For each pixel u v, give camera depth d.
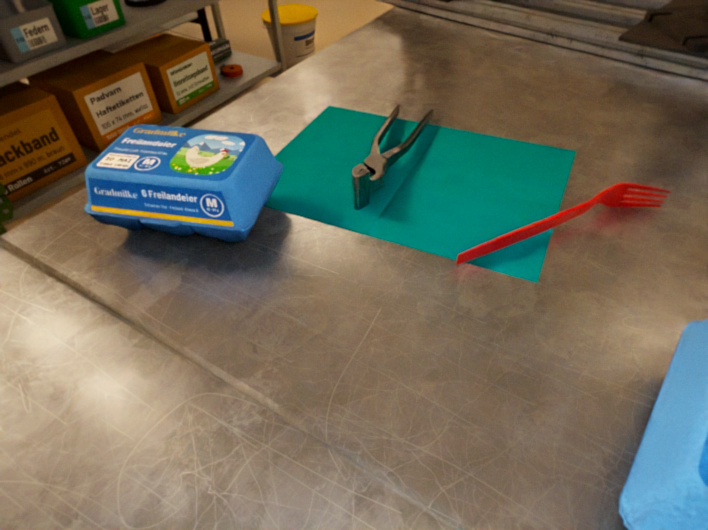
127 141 0.428
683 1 0.717
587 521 0.259
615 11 0.720
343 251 0.418
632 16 0.703
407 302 0.373
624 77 0.634
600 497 0.268
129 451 0.297
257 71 2.330
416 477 0.279
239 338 0.355
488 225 0.434
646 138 0.527
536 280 0.384
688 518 0.208
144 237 0.442
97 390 0.329
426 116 0.558
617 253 0.403
